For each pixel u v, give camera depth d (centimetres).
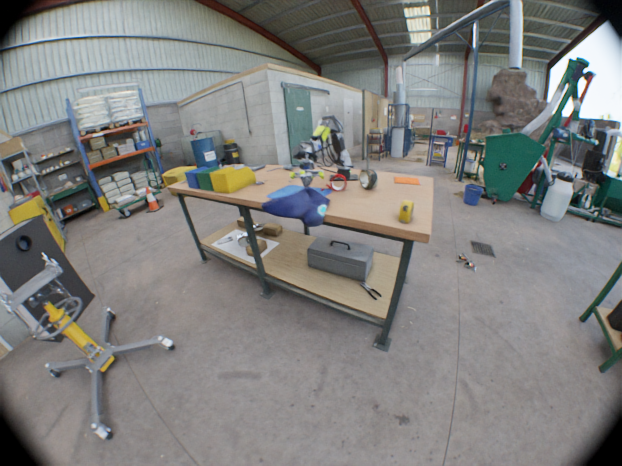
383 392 86.8
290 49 990.8
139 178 469.5
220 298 153.4
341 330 123.2
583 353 67.6
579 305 96.3
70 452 42.5
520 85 596.4
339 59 1160.1
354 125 856.9
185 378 95.7
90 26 293.7
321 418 78.9
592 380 52.1
